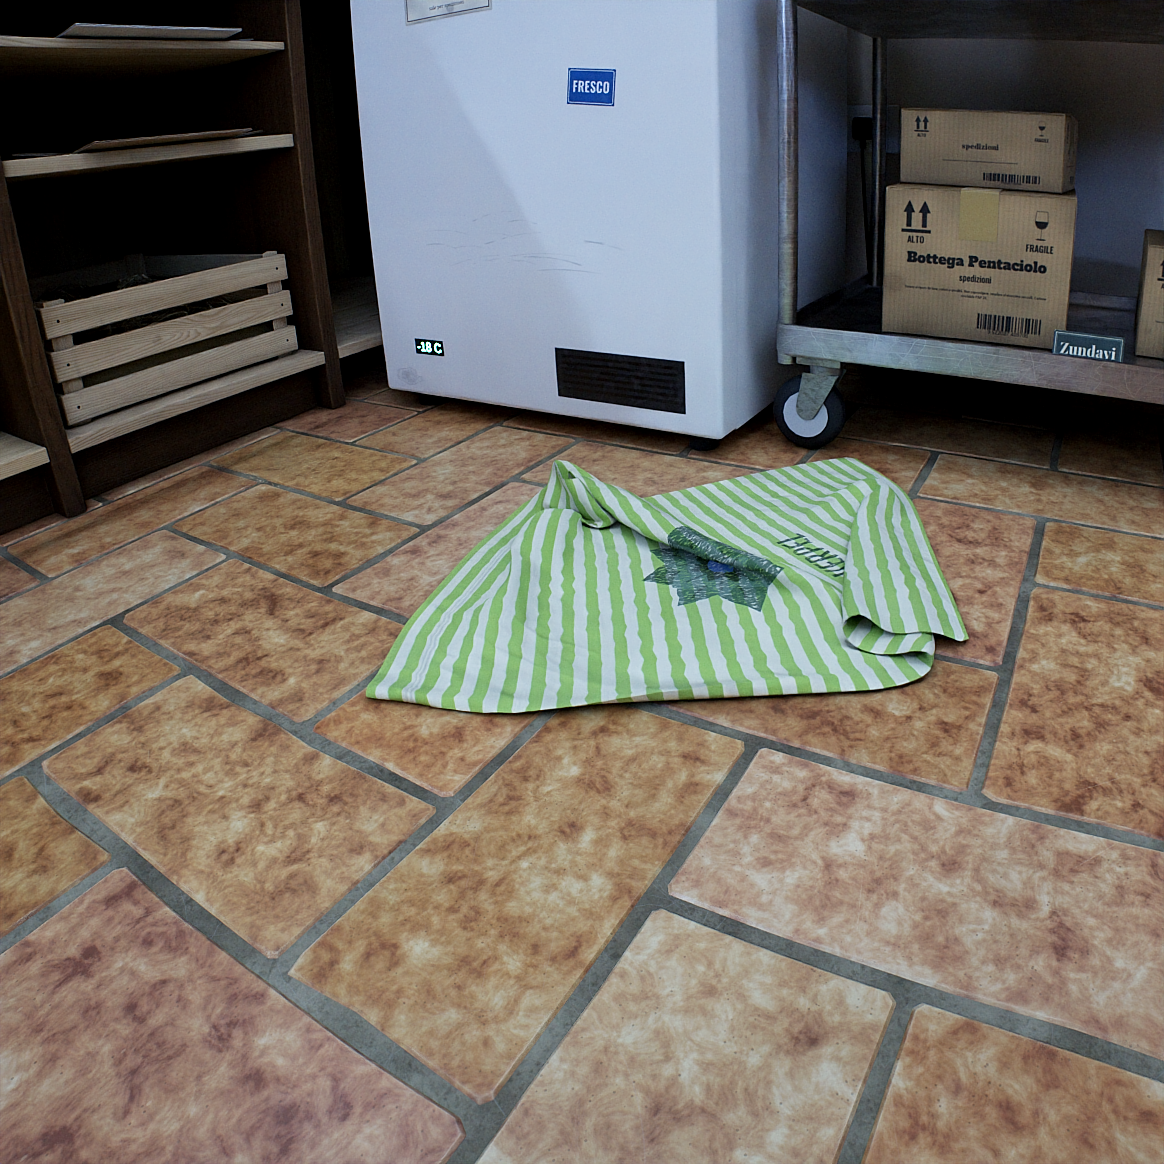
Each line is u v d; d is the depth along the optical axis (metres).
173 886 0.440
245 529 0.908
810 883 0.452
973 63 1.270
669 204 0.972
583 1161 0.305
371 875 0.460
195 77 1.235
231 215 1.296
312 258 1.233
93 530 0.906
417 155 1.126
